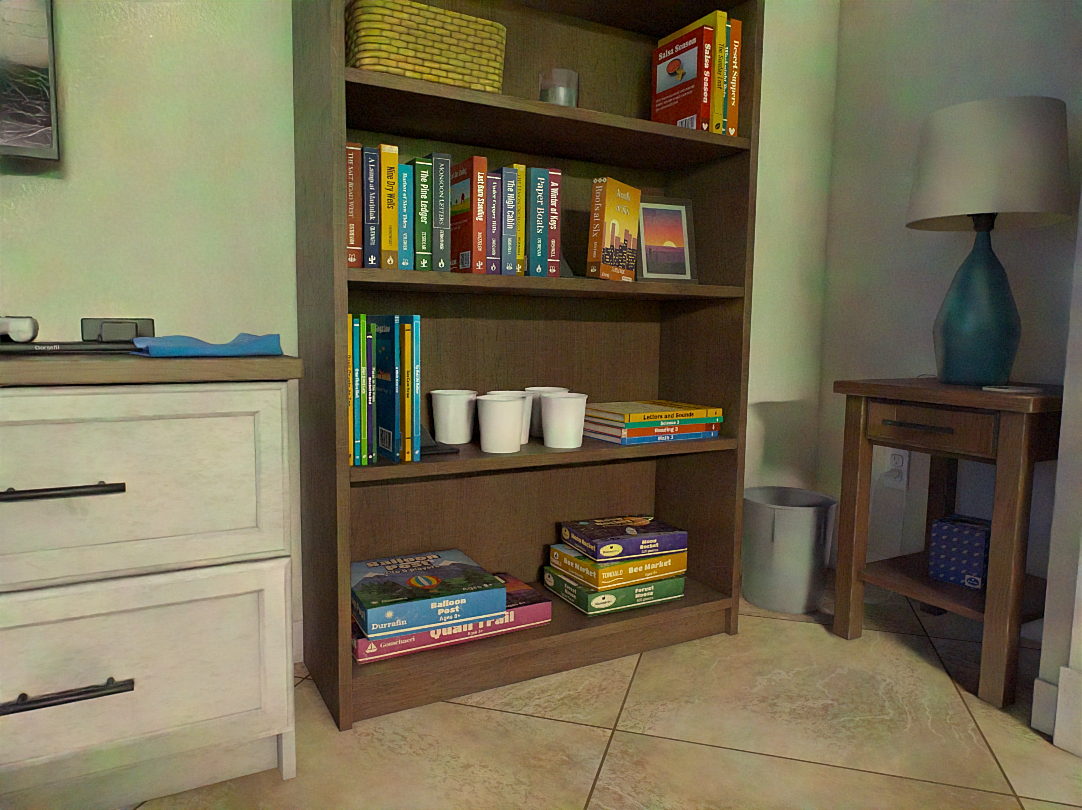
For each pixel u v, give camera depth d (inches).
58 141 46.48
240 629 42.10
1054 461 64.94
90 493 36.45
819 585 72.27
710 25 61.14
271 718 43.08
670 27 67.82
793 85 80.30
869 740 49.89
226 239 54.99
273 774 45.16
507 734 49.97
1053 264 64.44
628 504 74.00
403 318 52.54
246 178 55.24
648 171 71.32
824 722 52.10
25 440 36.38
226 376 39.61
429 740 49.11
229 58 53.93
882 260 78.96
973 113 57.55
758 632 67.40
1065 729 48.83
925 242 74.65
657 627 63.36
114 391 37.80
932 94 73.45
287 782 44.40
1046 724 50.96
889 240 78.15
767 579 72.28
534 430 64.14
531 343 67.04
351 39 49.34
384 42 48.19
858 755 48.11
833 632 67.19
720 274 65.97
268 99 55.44
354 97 49.60
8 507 36.31
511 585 62.72
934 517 71.55
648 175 71.37
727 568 66.54
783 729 51.11
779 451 84.61
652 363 73.74
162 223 52.90
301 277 55.43
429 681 53.59
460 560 61.38
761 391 82.37
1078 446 49.05
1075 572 49.47
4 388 35.69
